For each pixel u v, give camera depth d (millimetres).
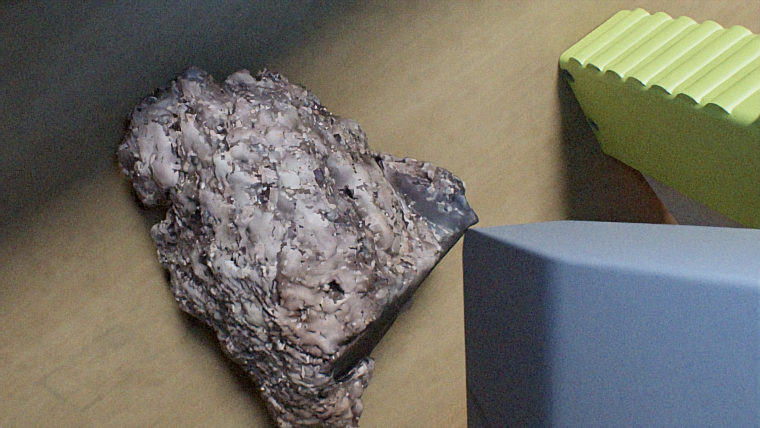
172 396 197
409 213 156
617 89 159
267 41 162
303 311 137
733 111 125
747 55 133
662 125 150
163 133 142
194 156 139
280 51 164
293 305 136
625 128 170
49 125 159
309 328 137
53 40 151
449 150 185
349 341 141
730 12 187
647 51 155
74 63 154
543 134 189
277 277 134
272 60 164
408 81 174
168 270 180
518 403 56
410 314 204
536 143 190
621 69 156
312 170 136
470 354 73
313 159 138
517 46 177
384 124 177
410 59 172
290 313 136
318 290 134
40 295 175
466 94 179
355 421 172
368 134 177
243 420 206
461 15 170
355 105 173
